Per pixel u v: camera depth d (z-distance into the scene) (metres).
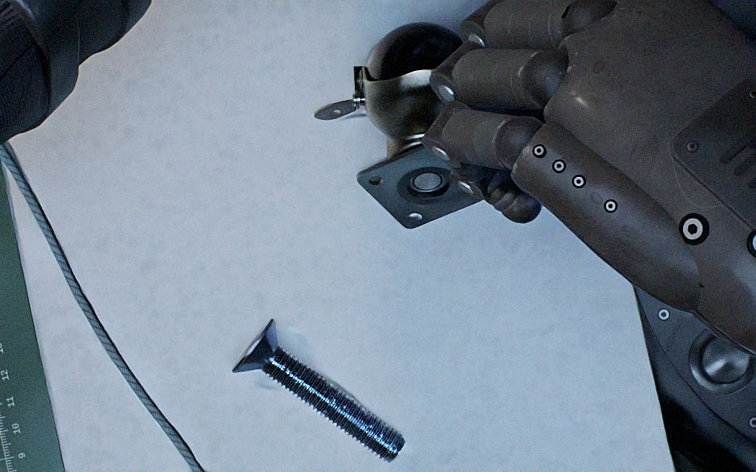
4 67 0.476
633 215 0.479
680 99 0.483
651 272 0.480
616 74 0.486
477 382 0.677
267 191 0.682
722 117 0.481
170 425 0.673
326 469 0.675
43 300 0.679
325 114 0.679
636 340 0.678
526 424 0.676
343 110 0.678
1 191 0.679
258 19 0.687
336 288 0.680
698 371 1.257
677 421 1.263
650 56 0.489
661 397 1.262
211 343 0.678
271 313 0.679
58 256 0.677
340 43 0.686
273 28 0.687
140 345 0.678
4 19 0.476
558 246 0.681
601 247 0.485
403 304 0.679
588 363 0.678
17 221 0.681
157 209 0.682
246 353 0.655
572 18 0.502
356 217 0.681
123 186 0.682
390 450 0.665
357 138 0.684
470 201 0.669
